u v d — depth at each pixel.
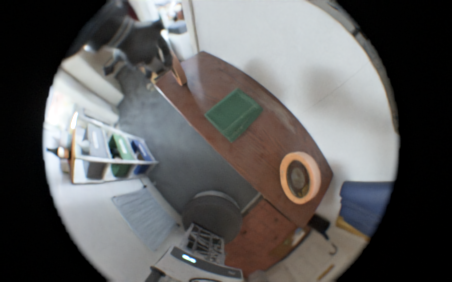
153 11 0.266
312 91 0.218
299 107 0.311
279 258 0.782
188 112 0.352
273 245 0.874
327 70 0.126
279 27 0.132
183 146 1.154
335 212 0.383
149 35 0.080
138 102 1.286
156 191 1.012
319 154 0.323
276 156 0.323
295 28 0.103
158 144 1.157
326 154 0.310
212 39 0.328
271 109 0.356
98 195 0.291
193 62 0.406
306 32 0.091
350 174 0.192
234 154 0.325
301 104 0.293
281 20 0.108
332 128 0.222
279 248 0.841
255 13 0.128
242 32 0.222
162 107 1.254
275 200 0.294
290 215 0.278
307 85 0.219
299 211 0.279
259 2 0.085
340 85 0.116
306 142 0.333
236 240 0.924
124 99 1.318
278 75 0.284
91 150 0.284
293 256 0.677
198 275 0.153
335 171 0.289
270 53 0.233
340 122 0.178
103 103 0.887
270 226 0.956
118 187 0.549
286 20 0.098
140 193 0.721
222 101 0.348
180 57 1.301
